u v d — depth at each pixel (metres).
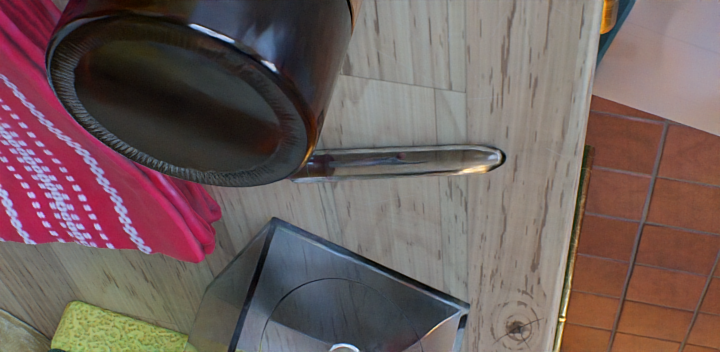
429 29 0.260
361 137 0.307
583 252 2.122
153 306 0.454
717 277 2.078
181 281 0.425
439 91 0.280
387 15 0.260
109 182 0.337
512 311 0.375
